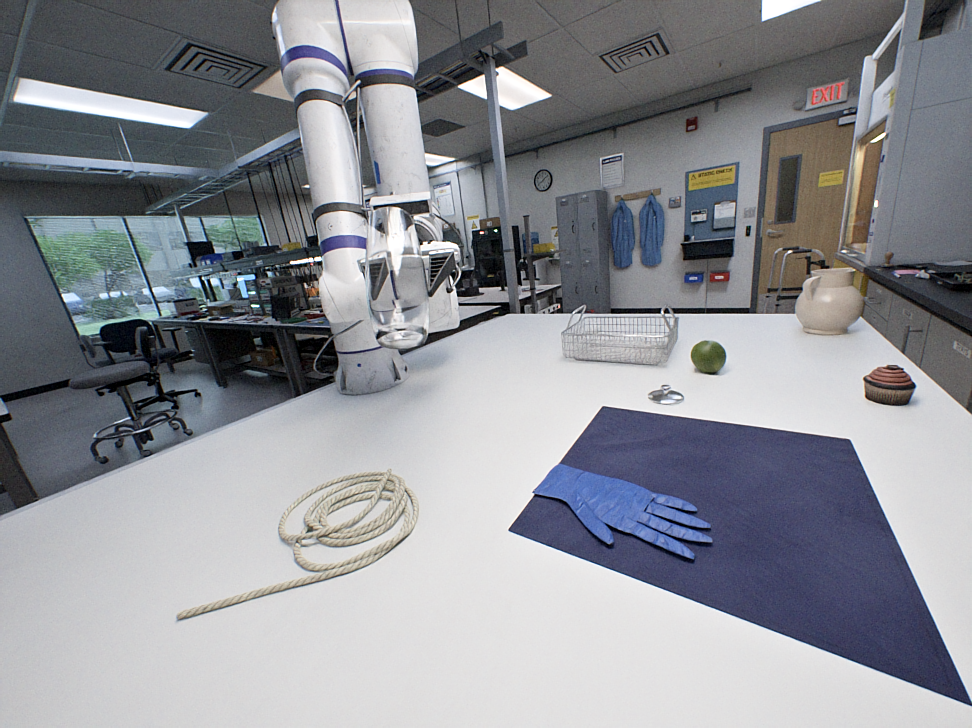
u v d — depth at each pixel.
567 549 0.410
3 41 2.237
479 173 6.297
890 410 0.607
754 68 3.997
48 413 4.150
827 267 3.525
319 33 0.735
